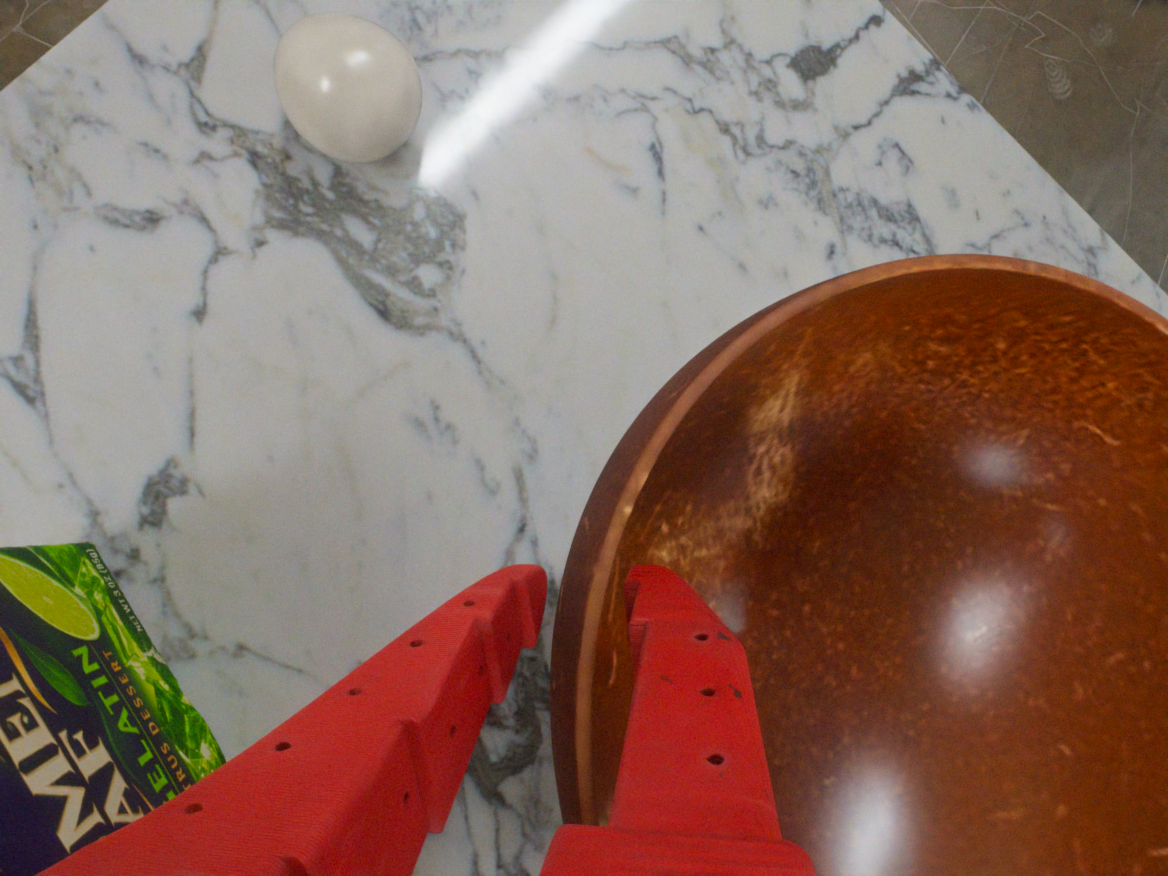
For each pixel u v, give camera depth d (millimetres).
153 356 159
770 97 187
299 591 160
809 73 189
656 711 85
